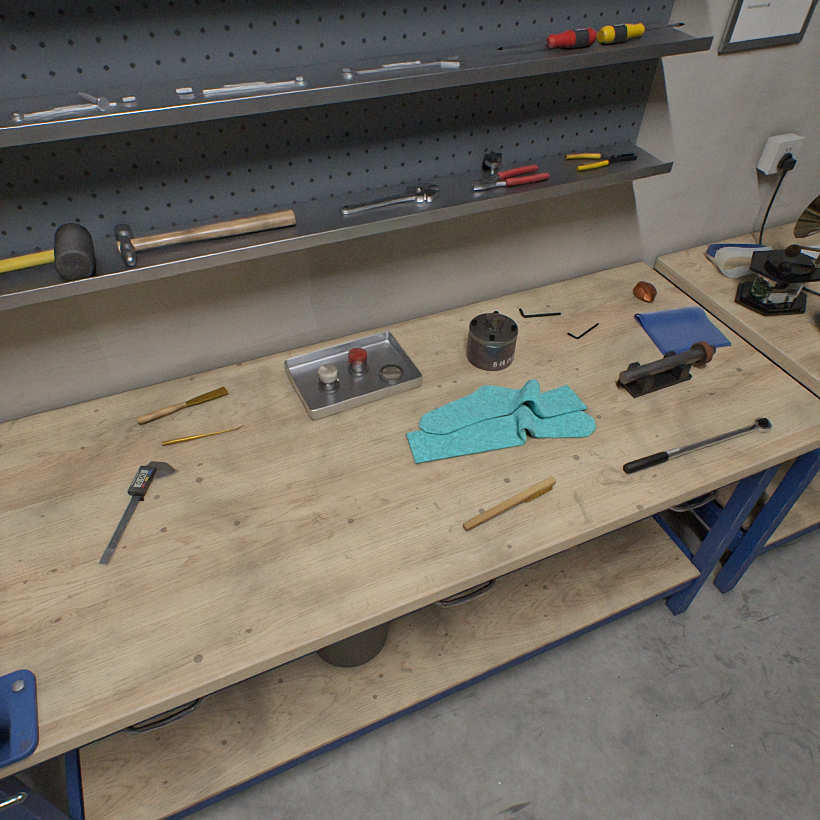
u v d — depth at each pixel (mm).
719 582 2057
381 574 1104
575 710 1797
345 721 1525
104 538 1141
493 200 1277
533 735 1749
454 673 1611
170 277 1276
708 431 1360
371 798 1634
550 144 1422
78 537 1141
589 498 1229
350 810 1615
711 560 1785
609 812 1626
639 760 1712
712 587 2077
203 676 975
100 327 1285
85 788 1416
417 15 1130
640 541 1899
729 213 1852
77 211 1111
